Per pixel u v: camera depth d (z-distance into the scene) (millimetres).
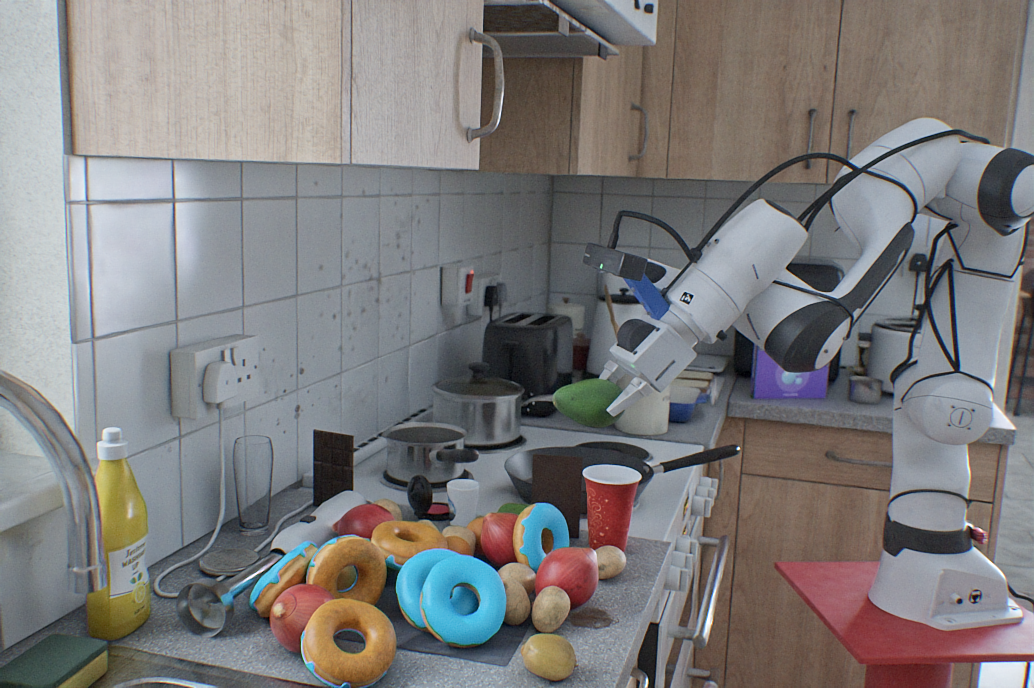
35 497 991
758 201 1149
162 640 1043
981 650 1385
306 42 946
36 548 1039
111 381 1130
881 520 2266
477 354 2416
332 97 948
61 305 1068
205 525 1339
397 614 1120
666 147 2526
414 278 1983
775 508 2332
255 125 976
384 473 1632
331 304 1643
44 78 1027
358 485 1590
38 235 1062
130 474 1042
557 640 985
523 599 1093
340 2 930
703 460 1586
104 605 1025
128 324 1150
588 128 1976
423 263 2023
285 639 1001
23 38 1027
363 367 1785
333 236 1629
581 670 1012
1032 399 6758
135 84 1008
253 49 964
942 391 1365
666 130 2519
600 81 2046
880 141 1283
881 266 1188
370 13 989
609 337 2351
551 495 1373
